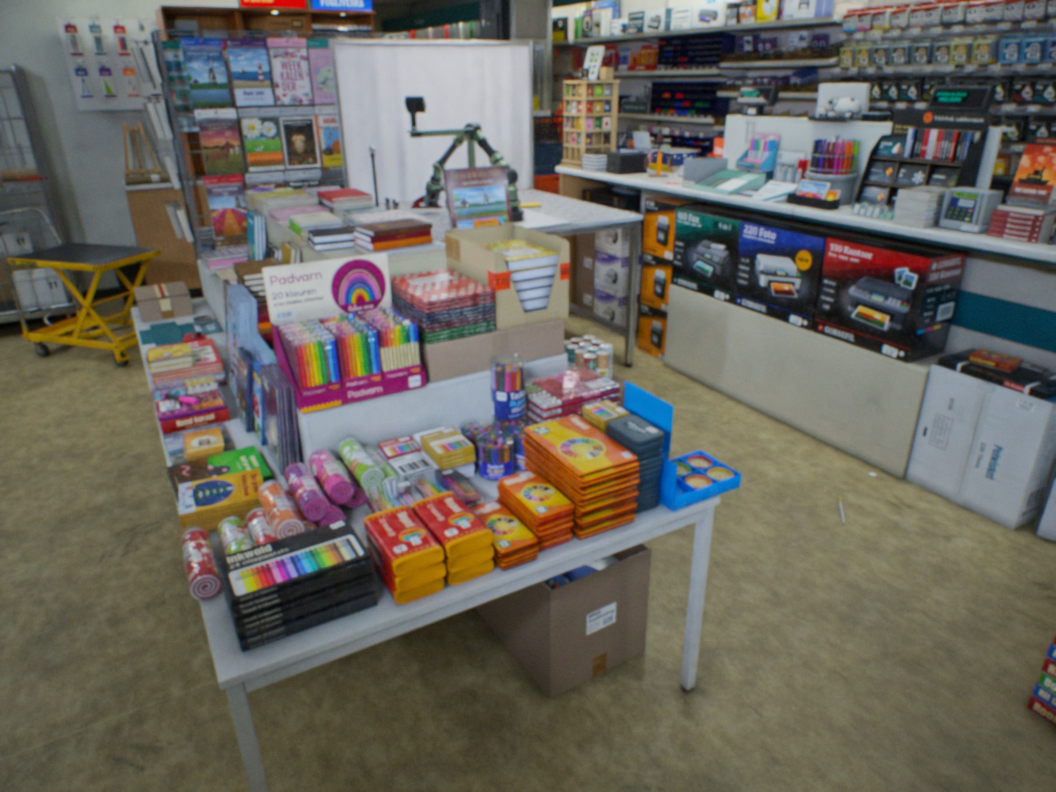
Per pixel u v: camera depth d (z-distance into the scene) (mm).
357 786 1750
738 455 3245
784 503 2877
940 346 2989
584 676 2036
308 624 1348
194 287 5657
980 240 2539
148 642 2211
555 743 1855
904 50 4450
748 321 3600
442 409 1989
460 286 2000
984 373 2665
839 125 3313
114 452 3354
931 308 2855
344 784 1756
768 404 3602
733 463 3179
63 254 4345
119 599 2397
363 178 4317
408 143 4363
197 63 3783
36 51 5058
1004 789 1719
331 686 2040
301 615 1337
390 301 2032
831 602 2335
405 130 4323
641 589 2039
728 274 3670
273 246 2936
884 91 4615
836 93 3452
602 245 4708
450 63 4316
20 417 3722
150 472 3177
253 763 1342
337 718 1938
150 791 1746
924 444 2927
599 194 4749
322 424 1826
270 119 4048
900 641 2171
